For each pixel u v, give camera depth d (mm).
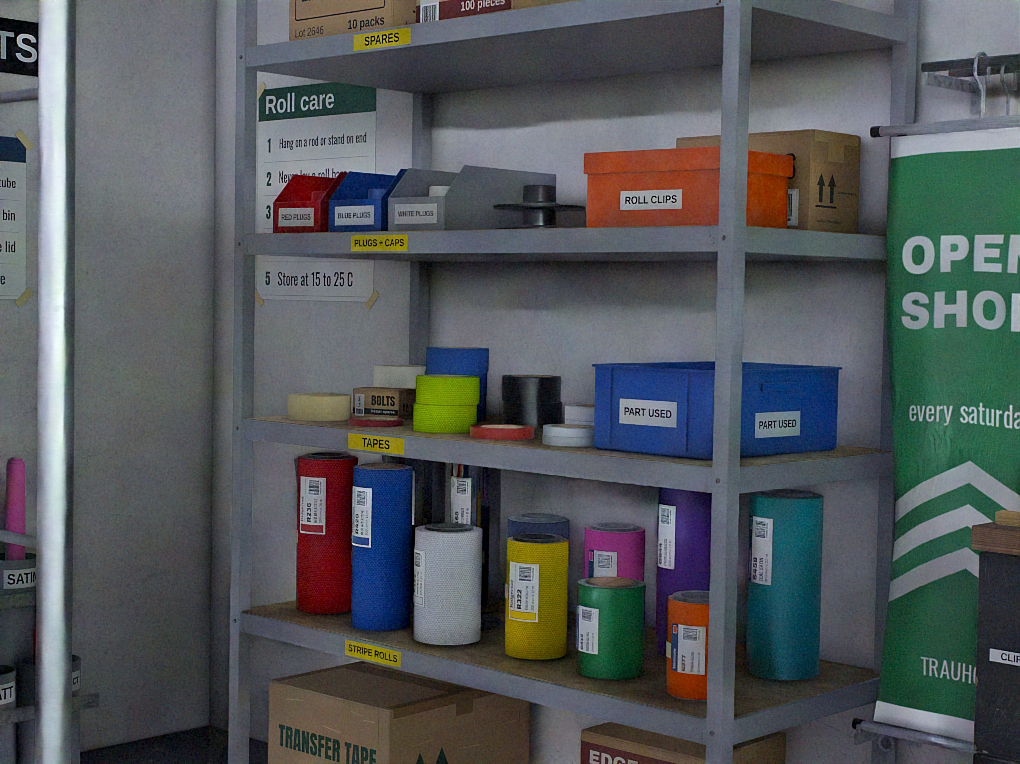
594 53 2986
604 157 2724
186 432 4147
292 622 3214
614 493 3313
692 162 2614
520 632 2906
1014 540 2172
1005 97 2730
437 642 3007
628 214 2702
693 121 3160
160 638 4120
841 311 2948
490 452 2834
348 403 3303
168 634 4137
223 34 4138
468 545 3010
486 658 2925
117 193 3972
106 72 3936
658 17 2594
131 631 4059
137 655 4074
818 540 2798
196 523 4181
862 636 2934
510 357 3498
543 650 2901
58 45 1096
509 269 3494
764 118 3050
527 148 3452
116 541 4016
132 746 4070
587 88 3337
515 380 3192
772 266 3045
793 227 2780
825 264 2969
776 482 2591
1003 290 2562
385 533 3125
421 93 3605
